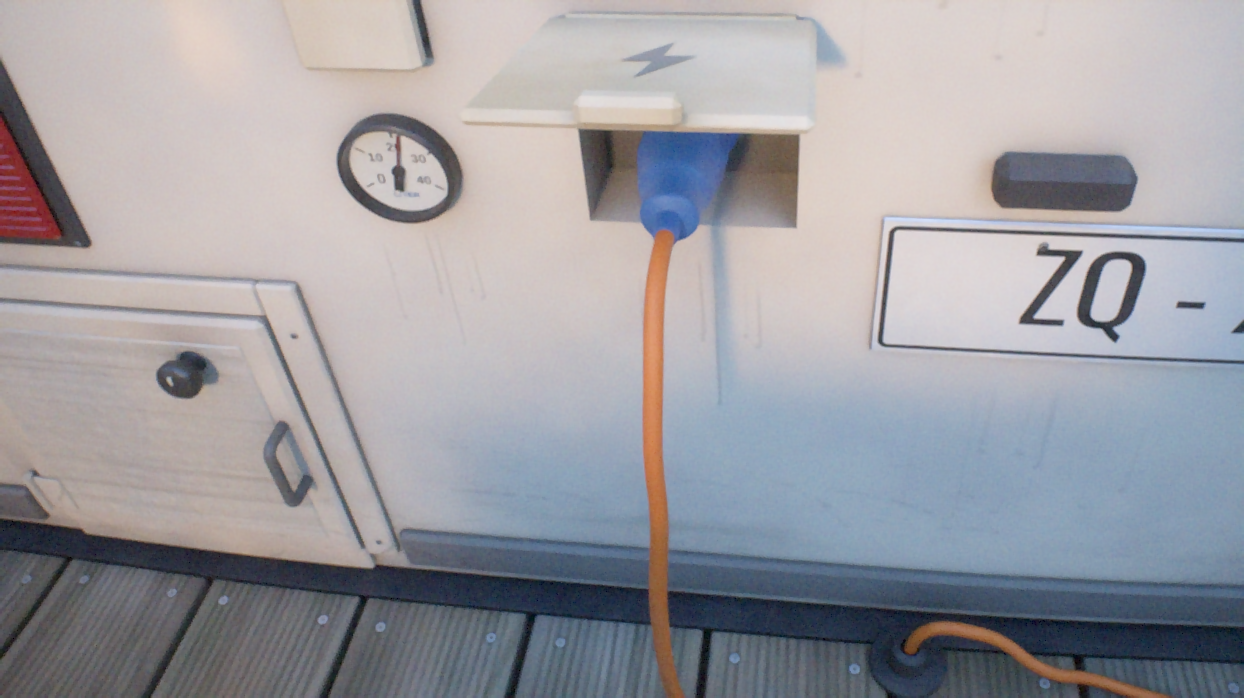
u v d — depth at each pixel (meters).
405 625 0.781
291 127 0.548
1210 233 0.509
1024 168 0.483
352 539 0.784
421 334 0.641
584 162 0.543
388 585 0.814
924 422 0.631
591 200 0.565
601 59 0.408
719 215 0.561
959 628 0.687
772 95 0.362
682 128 0.347
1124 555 0.692
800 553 0.738
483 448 0.708
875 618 0.768
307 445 0.710
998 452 0.640
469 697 0.729
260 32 0.512
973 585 0.722
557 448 0.697
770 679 0.731
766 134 0.578
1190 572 0.697
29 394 0.719
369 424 0.707
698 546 0.750
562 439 0.690
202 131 0.558
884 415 0.632
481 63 0.506
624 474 0.706
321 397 0.682
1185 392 0.586
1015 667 0.726
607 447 0.689
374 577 0.820
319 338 0.656
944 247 0.537
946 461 0.652
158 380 0.644
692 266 0.574
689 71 0.390
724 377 0.629
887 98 0.488
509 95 0.369
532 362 0.644
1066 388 0.596
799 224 0.545
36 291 0.654
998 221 0.524
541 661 0.751
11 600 0.807
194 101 0.546
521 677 0.741
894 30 0.465
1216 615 0.712
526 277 0.597
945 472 0.659
